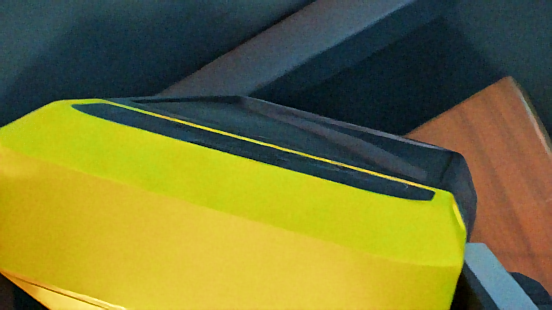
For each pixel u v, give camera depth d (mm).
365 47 616
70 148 133
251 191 129
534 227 462
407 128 883
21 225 131
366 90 772
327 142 193
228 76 630
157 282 127
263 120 206
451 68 788
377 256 121
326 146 185
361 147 200
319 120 244
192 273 126
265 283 124
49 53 563
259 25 618
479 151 482
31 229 131
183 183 129
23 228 131
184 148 136
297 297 123
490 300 123
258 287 124
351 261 122
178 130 151
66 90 610
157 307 127
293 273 123
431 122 496
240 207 126
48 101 615
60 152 131
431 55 751
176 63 627
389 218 128
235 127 179
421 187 155
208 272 126
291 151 160
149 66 619
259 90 622
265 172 134
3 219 132
